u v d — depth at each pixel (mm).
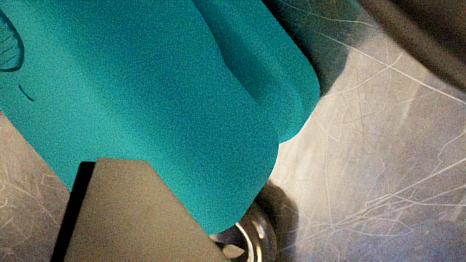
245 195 179
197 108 175
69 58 166
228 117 180
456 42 55
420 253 226
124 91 168
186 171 172
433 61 57
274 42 198
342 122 212
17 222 305
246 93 186
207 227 179
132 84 168
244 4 195
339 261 241
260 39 195
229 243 257
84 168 98
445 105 197
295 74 199
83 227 85
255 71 197
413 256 228
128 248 82
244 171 178
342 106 209
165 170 172
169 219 88
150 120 170
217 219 177
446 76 57
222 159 175
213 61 183
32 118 182
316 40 202
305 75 201
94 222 86
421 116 201
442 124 200
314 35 201
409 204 218
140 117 169
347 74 203
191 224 88
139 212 89
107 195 92
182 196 174
